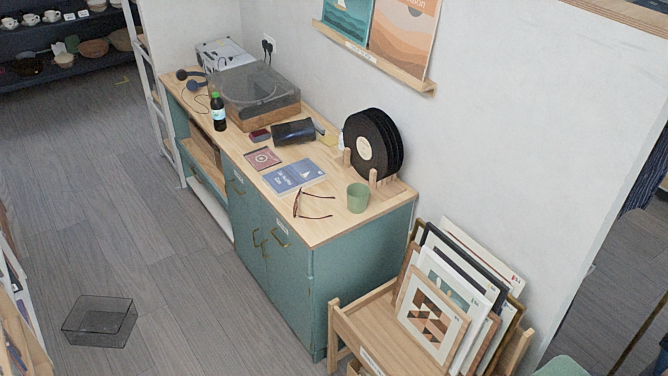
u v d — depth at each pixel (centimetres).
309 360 245.7
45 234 308.1
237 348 250.2
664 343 226.7
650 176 182.0
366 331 212.7
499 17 147.8
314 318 219.9
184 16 278.3
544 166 154.0
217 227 314.7
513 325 174.7
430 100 186.0
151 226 314.6
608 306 272.8
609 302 274.8
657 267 294.5
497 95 159.0
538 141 152.4
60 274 284.4
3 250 264.7
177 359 245.2
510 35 146.9
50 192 337.8
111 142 382.7
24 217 319.2
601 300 275.8
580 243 153.4
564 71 136.8
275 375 239.5
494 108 162.0
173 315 264.5
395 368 199.9
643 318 267.1
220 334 256.2
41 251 297.5
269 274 246.1
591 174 141.5
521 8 140.6
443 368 196.7
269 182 210.9
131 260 293.1
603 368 244.6
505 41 149.1
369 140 202.1
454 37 165.1
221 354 247.6
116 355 246.4
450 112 179.5
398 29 182.4
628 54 121.2
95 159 366.2
